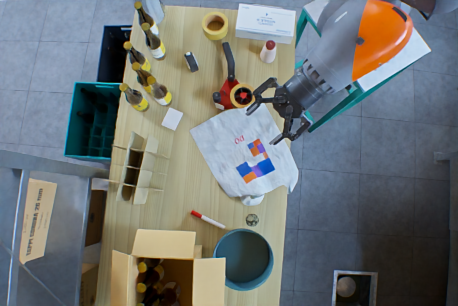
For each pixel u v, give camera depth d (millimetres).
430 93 2105
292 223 1985
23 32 2184
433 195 2005
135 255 911
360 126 2072
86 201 1045
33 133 2074
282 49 1252
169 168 1186
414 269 1938
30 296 994
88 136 1682
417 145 2053
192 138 1202
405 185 2016
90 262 1415
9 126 2082
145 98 1153
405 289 1920
